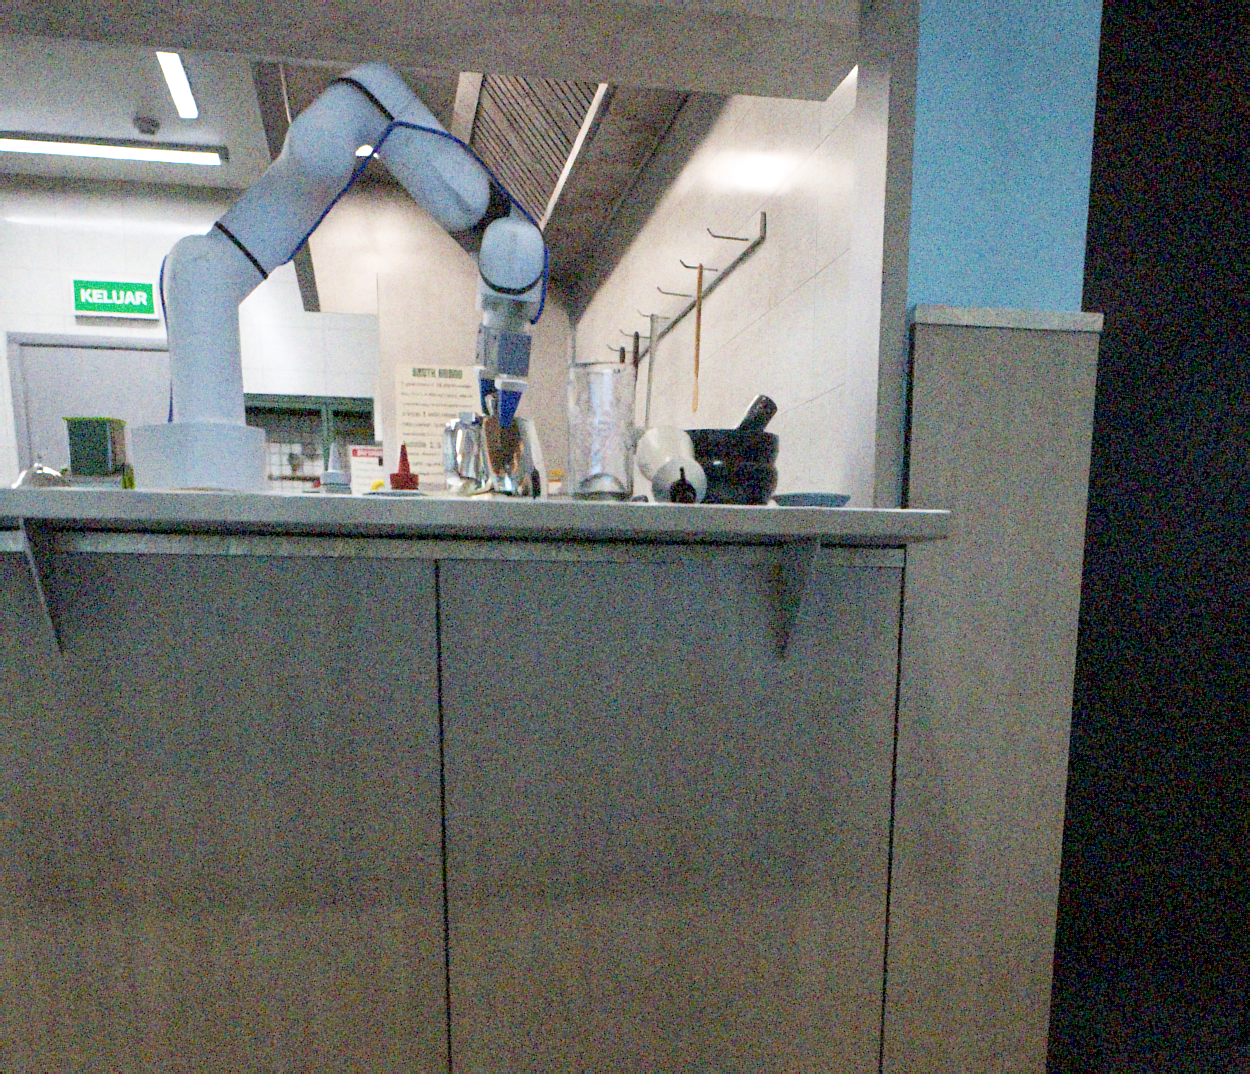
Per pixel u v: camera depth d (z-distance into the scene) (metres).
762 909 1.881
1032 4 1.709
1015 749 1.900
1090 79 1.742
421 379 5.139
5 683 1.639
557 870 1.815
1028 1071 2.014
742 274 2.927
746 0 1.723
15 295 6.786
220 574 1.657
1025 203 1.760
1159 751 2.360
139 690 1.669
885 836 1.892
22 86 5.560
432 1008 1.824
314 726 1.717
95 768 1.679
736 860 1.859
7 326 6.809
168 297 1.637
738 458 1.852
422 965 1.809
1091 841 2.373
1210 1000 2.486
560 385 5.242
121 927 1.726
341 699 1.716
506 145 4.410
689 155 3.350
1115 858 2.388
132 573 1.639
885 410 1.780
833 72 1.992
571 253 4.768
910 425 1.779
